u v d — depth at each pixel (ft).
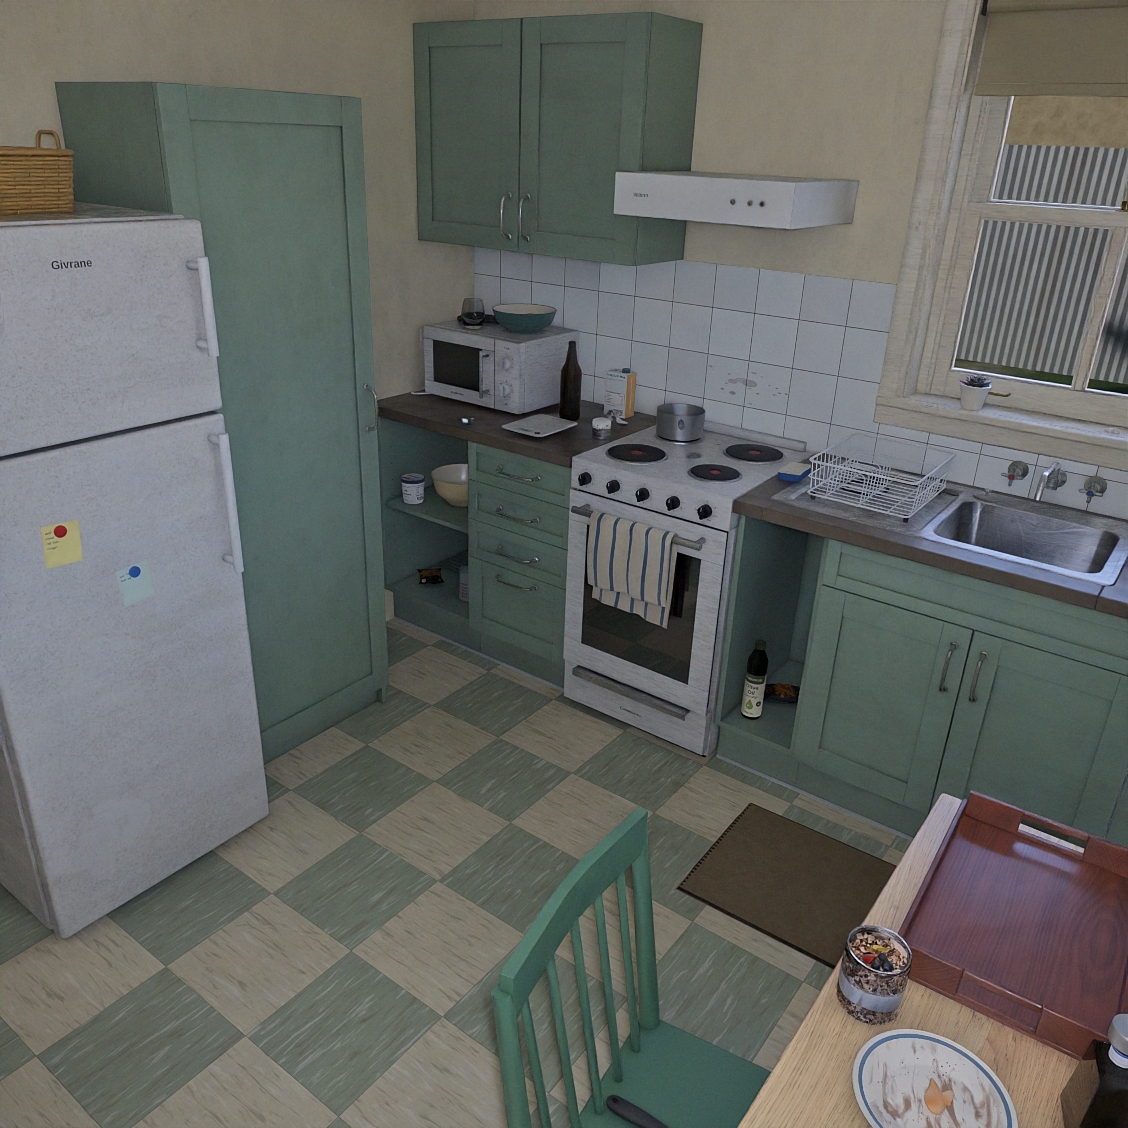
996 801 5.246
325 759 9.664
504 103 9.737
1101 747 7.323
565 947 7.527
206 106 7.026
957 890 4.829
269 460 8.407
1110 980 4.334
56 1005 6.864
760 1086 4.834
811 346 9.613
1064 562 8.369
